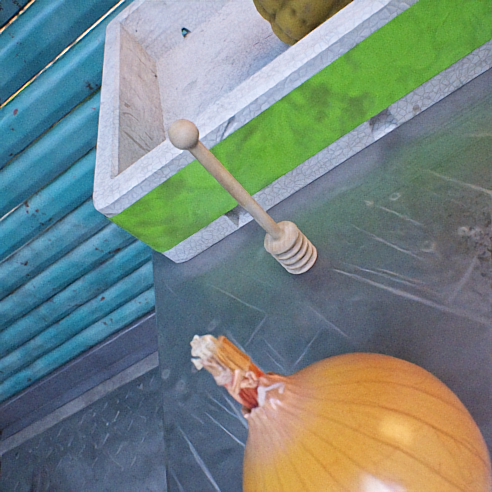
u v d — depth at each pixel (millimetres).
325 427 115
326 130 248
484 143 220
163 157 239
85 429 1235
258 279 255
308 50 215
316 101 233
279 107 230
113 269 1030
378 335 196
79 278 1045
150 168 242
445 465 106
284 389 124
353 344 201
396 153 249
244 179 259
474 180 212
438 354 178
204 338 126
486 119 227
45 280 1009
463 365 171
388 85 236
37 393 1318
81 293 1063
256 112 230
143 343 1256
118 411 1200
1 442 1403
